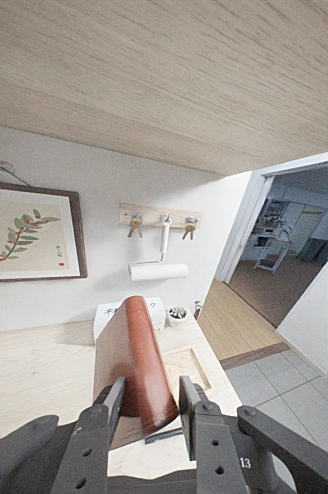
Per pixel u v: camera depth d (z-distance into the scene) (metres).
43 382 0.303
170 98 0.127
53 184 0.283
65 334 0.412
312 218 4.765
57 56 0.100
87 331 0.429
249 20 0.070
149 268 0.393
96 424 0.056
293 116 0.130
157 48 0.087
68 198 0.287
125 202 0.337
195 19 0.072
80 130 0.211
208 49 0.084
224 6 0.066
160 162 0.319
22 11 0.077
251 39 0.077
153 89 0.119
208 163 0.289
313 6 0.063
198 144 0.210
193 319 0.525
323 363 1.064
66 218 0.302
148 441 0.240
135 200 0.341
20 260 0.314
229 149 0.214
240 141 0.187
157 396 0.080
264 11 0.066
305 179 2.700
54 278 0.356
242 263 3.323
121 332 0.123
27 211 0.278
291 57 0.083
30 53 0.100
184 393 0.084
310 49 0.078
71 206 0.295
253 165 0.269
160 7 0.069
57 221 0.300
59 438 0.055
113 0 0.068
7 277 0.323
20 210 0.274
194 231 0.430
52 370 0.325
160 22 0.075
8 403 0.268
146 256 0.422
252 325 1.481
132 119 0.166
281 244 4.309
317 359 1.097
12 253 0.304
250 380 0.985
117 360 0.113
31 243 0.305
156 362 0.095
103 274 0.409
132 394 0.085
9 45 0.097
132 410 0.081
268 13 0.067
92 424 0.056
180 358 0.378
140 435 0.071
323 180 2.627
